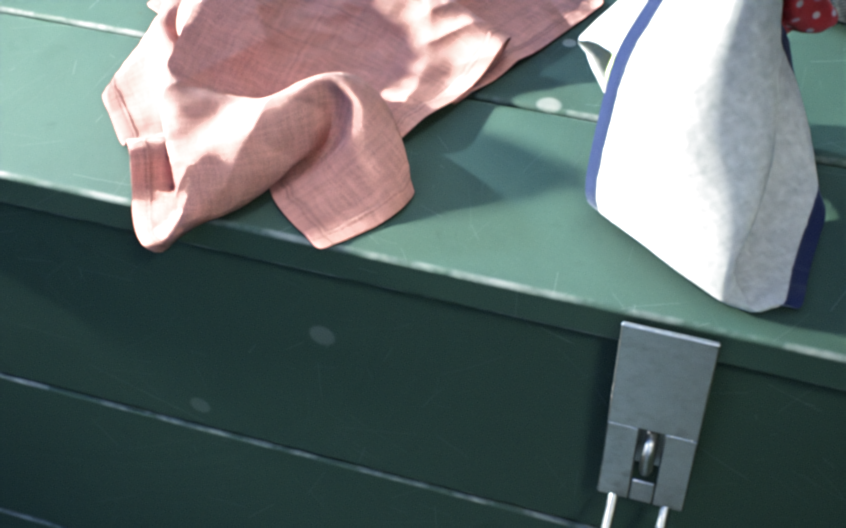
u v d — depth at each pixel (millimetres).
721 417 569
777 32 499
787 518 601
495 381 601
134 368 688
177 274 622
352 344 616
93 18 689
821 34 668
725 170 509
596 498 637
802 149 574
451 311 578
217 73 617
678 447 565
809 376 519
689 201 517
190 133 570
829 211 569
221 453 718
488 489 661
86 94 640
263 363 649
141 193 582
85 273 645
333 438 674
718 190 512
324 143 594
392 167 572
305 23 640
